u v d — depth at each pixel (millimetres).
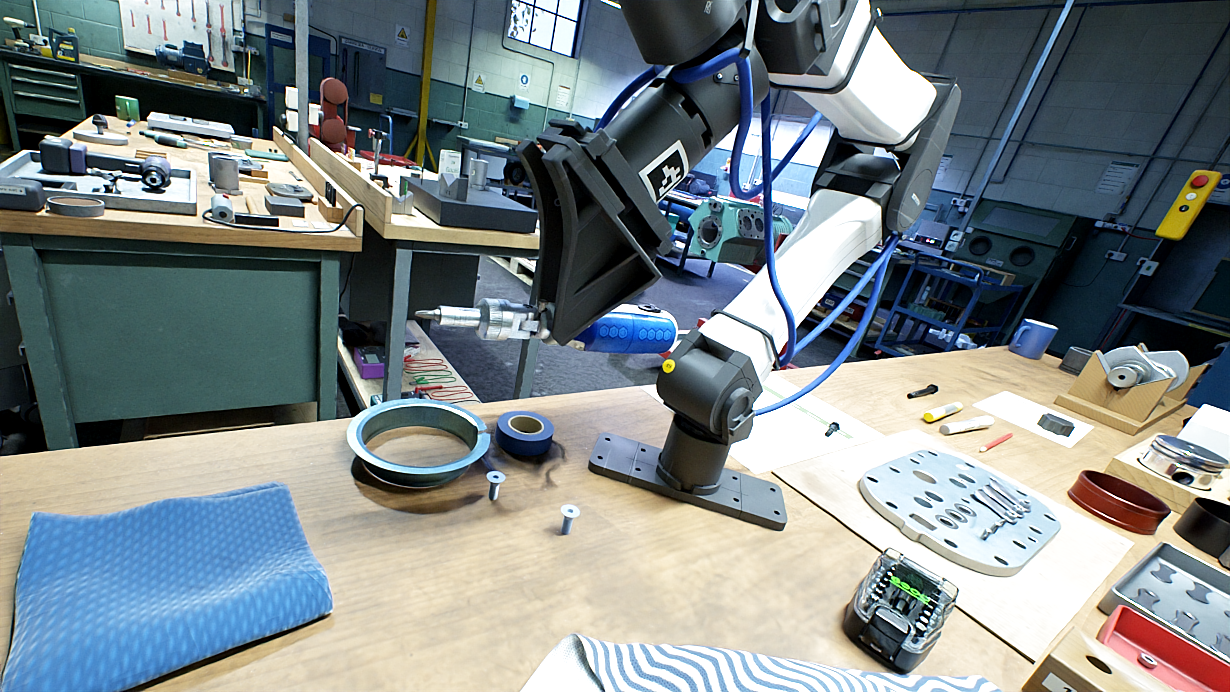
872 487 586
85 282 1158
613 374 3056
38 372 1145
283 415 1704
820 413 793
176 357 1313
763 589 432
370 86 6861
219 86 5972
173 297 1256
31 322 1103
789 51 318
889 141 465
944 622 419
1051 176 5709
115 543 342
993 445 805
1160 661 445
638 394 725
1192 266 4810
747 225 2851
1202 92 4816
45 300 1107
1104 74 5328
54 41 5246
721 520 505
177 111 5984
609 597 392
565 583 395
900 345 4400
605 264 336
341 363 2171
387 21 6671
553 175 296
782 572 455
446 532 418
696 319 4480
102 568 324
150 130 2220
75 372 1218
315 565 342
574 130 299
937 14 6490
